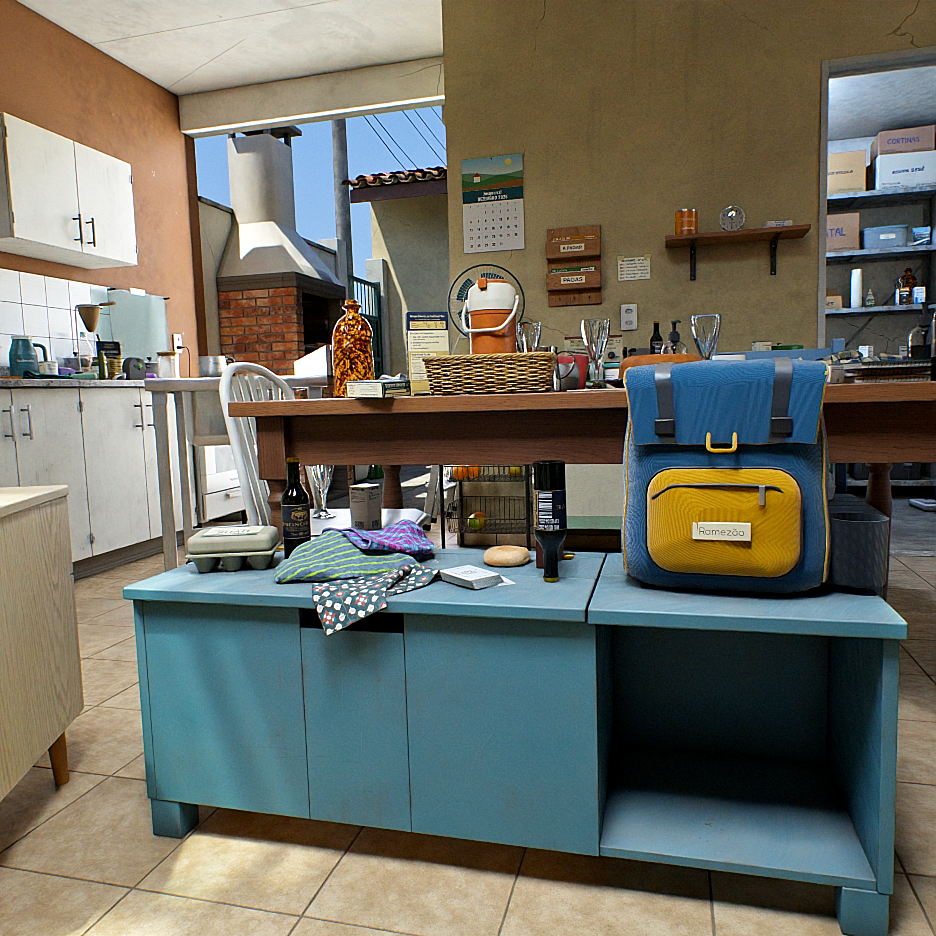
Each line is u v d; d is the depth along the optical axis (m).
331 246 7.026
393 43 4.160
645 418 1.115
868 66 3.172
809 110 3.205
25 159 3.275
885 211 5.040
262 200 5.290
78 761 1.631
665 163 3.374
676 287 3.415
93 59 4.082
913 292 4.797
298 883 1.199
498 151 3.560
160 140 4.619
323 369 2.643
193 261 4.935
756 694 1.377
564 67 3.444
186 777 1.311
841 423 1.404
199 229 5.000
